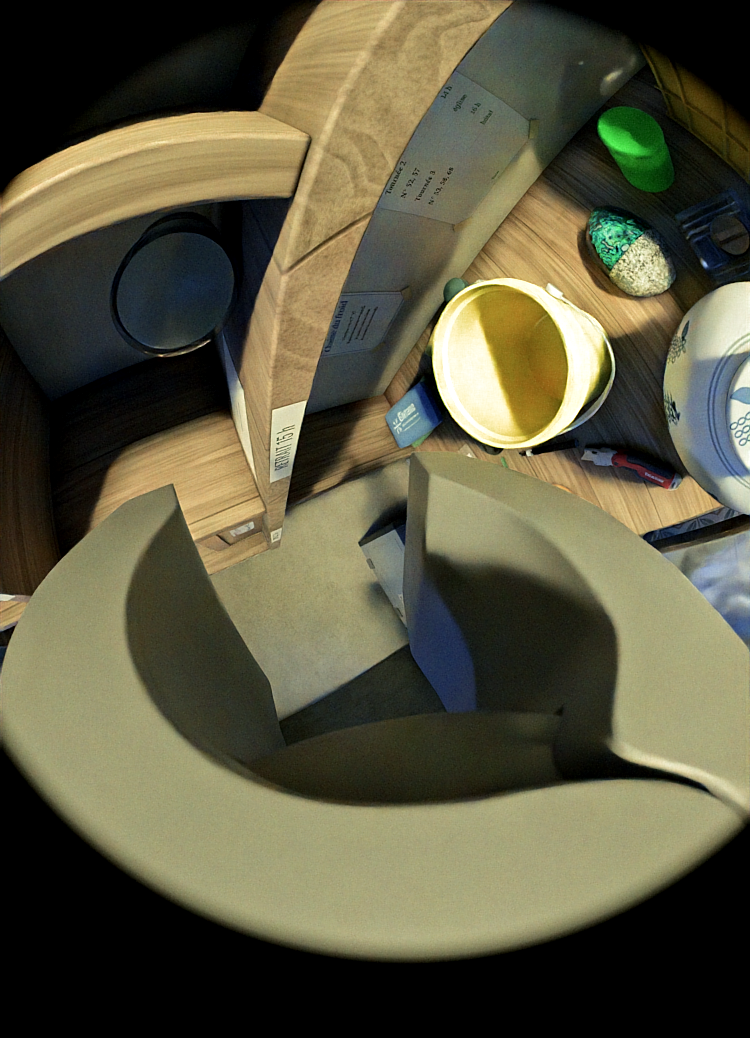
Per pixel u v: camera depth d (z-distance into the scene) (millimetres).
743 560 209
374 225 291
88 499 194
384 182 51
